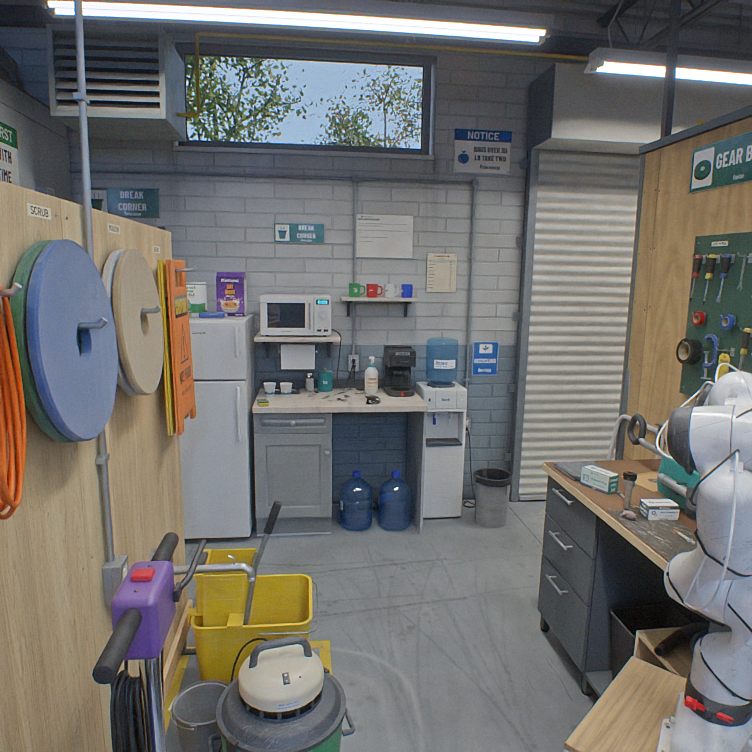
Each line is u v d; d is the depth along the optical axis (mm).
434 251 4214
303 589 2618
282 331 3805
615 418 4553
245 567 1977
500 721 2282
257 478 3759
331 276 4164
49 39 2945
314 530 3936
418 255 4206
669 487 2175
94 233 1498
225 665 2256
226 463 3678
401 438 4434
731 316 2329
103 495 1534
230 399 3610
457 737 2198
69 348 1158
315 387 4270
